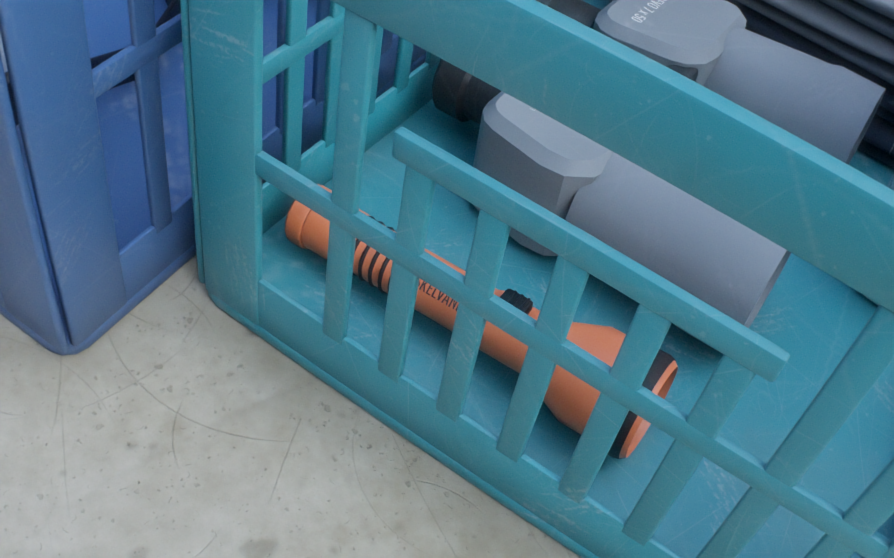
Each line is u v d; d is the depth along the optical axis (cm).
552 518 35.0
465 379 33.1
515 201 26.7
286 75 37.9
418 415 36.3
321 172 44.4
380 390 36.8
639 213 39.3
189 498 34.9
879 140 51.5
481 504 36.5
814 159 20.6
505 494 35.9
